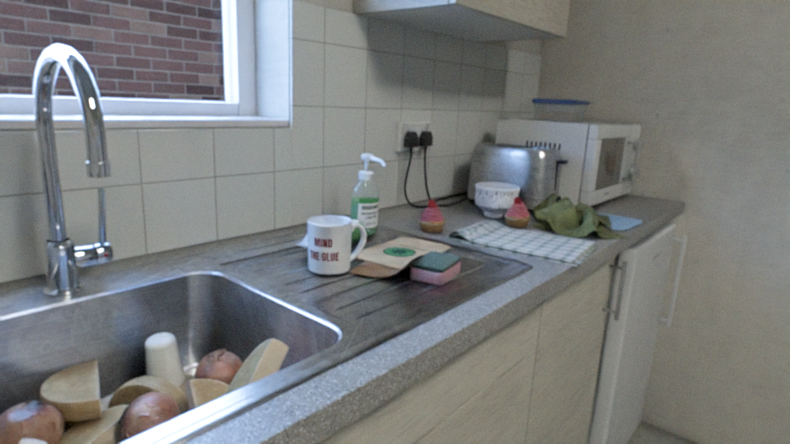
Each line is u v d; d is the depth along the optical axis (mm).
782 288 1662
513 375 989
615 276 1444
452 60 1603
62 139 823
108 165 602
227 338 881
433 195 1663
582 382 1374
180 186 991
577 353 1288
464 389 838
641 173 1892
